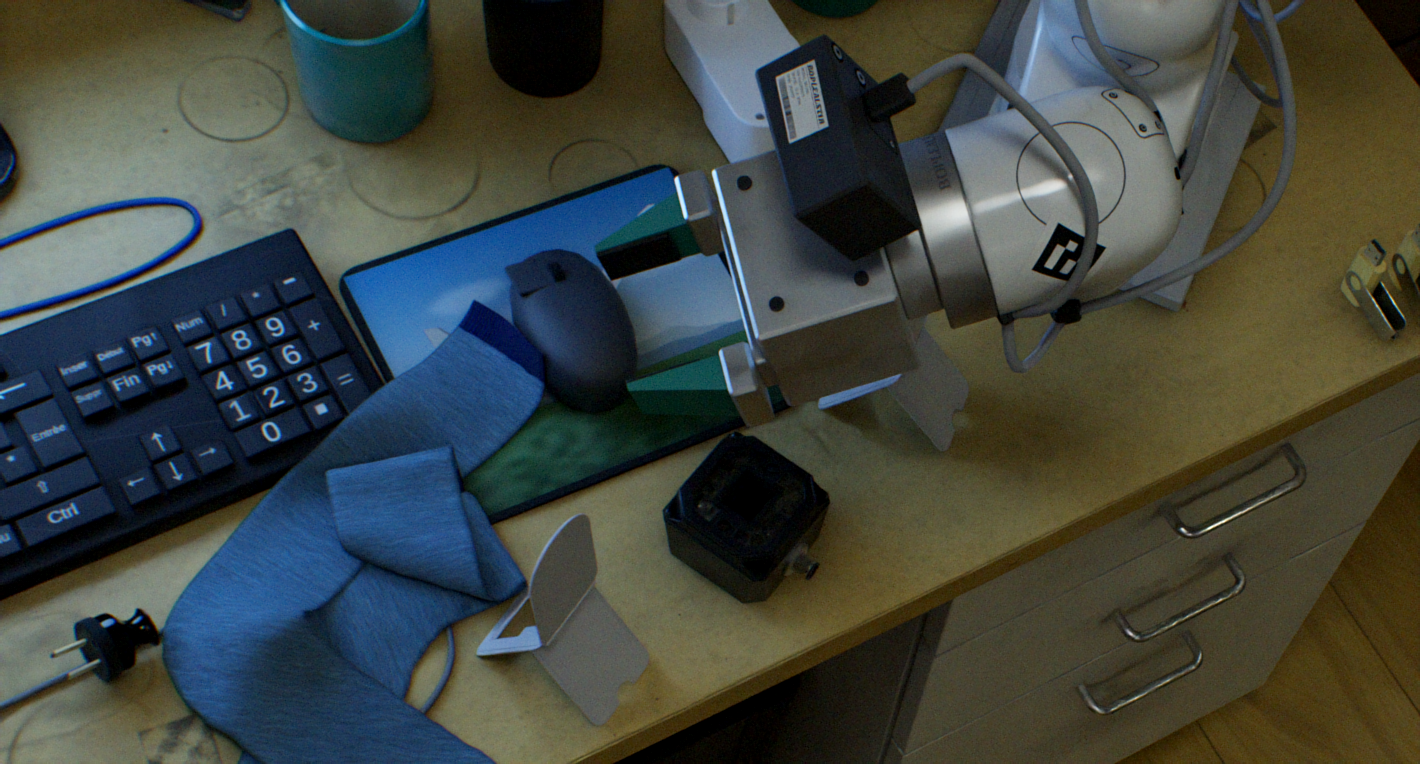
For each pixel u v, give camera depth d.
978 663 1.579
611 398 1.336
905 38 1.505
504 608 1.286
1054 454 1.387
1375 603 2.244
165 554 1.267
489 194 1.401
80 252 1.339
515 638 1.243
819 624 1.313
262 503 1.282
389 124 1.388
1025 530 1.361
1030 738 1.815
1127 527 1.509
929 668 1.536
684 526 1.281
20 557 1.240
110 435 1.276
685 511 1.282
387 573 1.278
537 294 1.339
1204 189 1.474
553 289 1.341
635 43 1.467
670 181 1.423
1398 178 1.521
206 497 1.272
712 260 1.403
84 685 1.229
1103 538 1.501
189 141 1.382
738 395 0.934
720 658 1.294
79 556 1.247
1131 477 1.389
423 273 1.366
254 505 1.288
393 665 1.258
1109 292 1.011
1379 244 1.430
